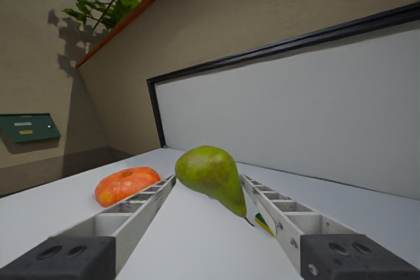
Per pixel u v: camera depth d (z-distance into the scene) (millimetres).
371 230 260
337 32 298
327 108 380
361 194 367
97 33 1606
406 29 268
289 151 477
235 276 194
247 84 474
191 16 551
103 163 1888
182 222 291
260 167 555
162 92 739
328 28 303
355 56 318
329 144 407
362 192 375
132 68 913
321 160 433
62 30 1369
